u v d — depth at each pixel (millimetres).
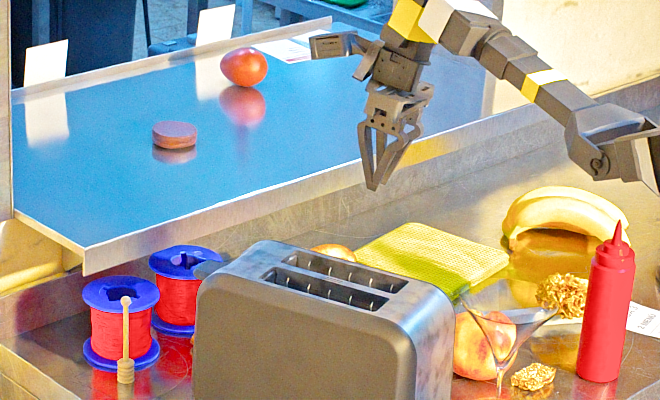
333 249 2038
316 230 2222
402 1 1587
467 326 1809
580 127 1413
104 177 1932
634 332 1979
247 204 1912
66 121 2112
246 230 2119
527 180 2456
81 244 1742
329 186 2018
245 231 2118
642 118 1459
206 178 1950
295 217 2187
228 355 1672
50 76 2231
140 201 1868
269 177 1967
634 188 2453
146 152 2021
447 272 2078
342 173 2029
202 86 2285
